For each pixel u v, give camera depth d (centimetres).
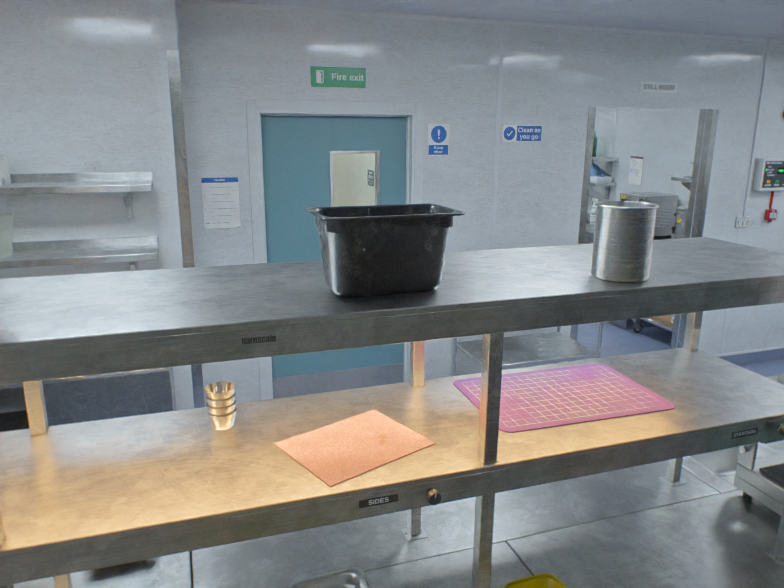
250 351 101.1
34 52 295.1
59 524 102.8
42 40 295.0
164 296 114.1
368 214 122.1
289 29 360.7
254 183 374.7
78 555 100.3
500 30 400.0
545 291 119.3
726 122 473.0
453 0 337.5
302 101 372.0
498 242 436.6
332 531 171.3
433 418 141.4
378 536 169.3
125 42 305.9
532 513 179.8
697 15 375.8
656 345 591.9
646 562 159.6
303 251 402.3
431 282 116.7
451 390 156.5
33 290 117.7
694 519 177.3
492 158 419.9
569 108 428.9
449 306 110.4
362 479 116.7
